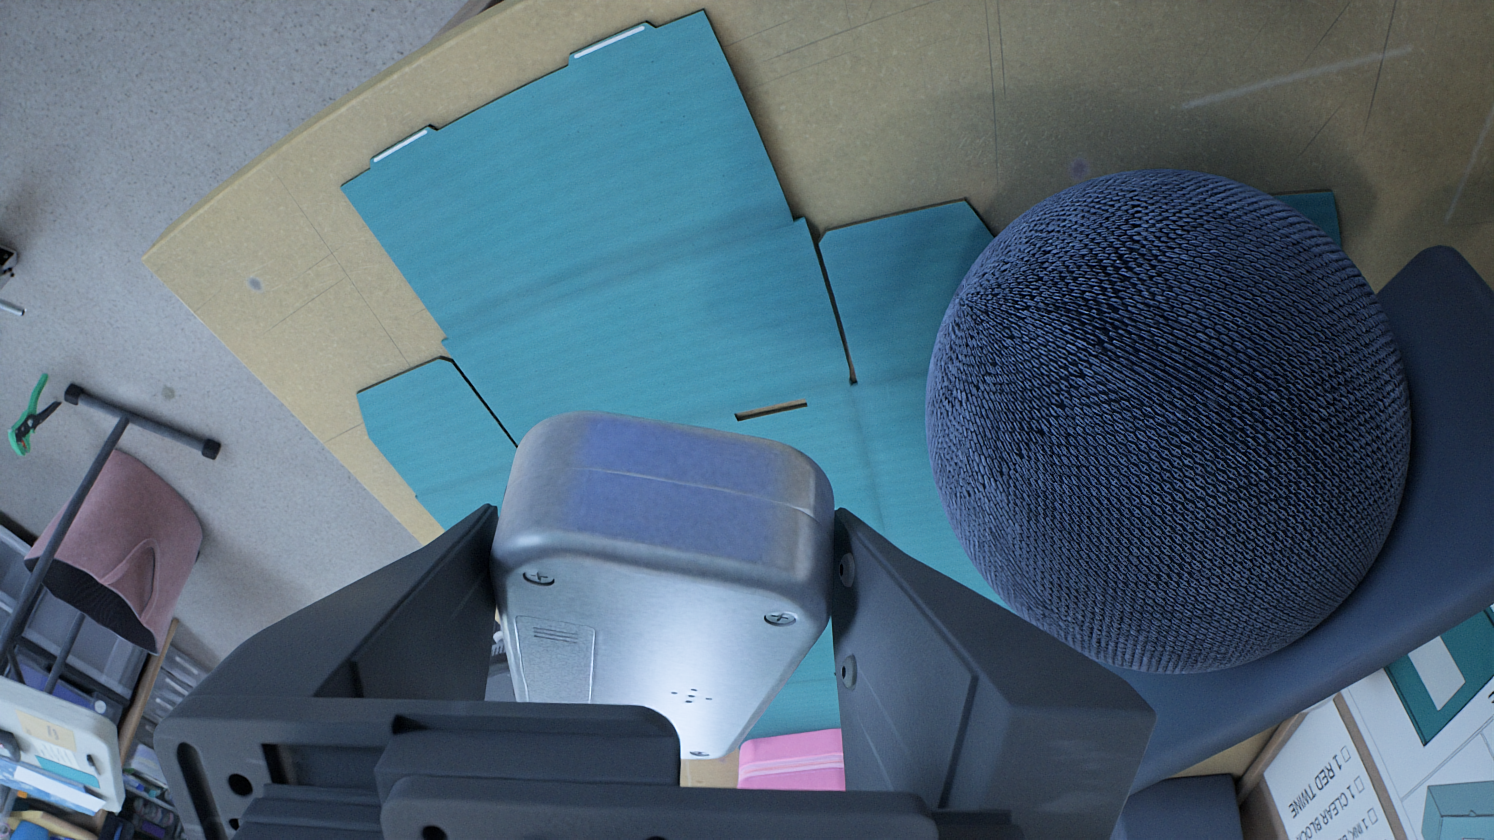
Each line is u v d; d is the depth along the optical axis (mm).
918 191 205
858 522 130
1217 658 173
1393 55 103
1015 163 186
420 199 237
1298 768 423
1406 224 142
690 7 167
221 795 85
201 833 89
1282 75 126
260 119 856
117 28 712
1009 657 83
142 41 734
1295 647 171
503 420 335
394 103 206
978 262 190
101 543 1485
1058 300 153
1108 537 163
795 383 289
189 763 86
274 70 788
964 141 185
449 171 226
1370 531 130
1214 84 138
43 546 1412
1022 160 185
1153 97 150
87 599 1627
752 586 118
